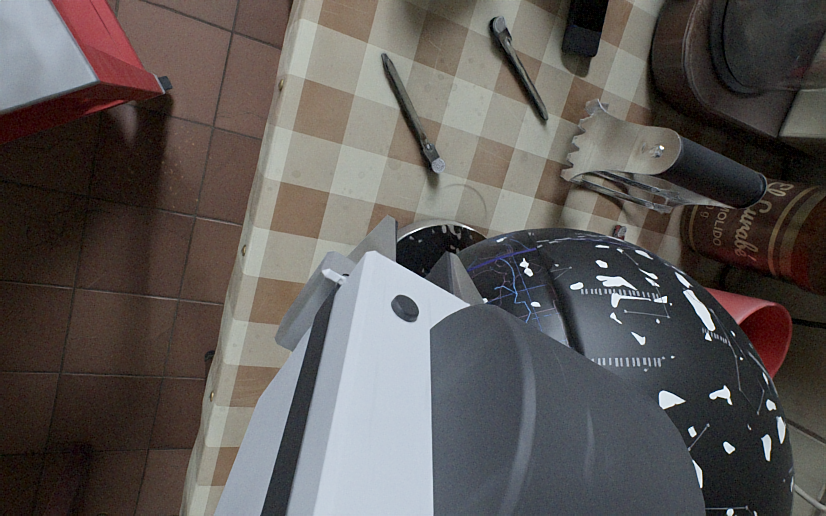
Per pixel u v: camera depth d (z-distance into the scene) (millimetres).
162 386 1089
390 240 163
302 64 306
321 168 329
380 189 350
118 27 707
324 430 66
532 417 55
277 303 344
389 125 339
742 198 352
